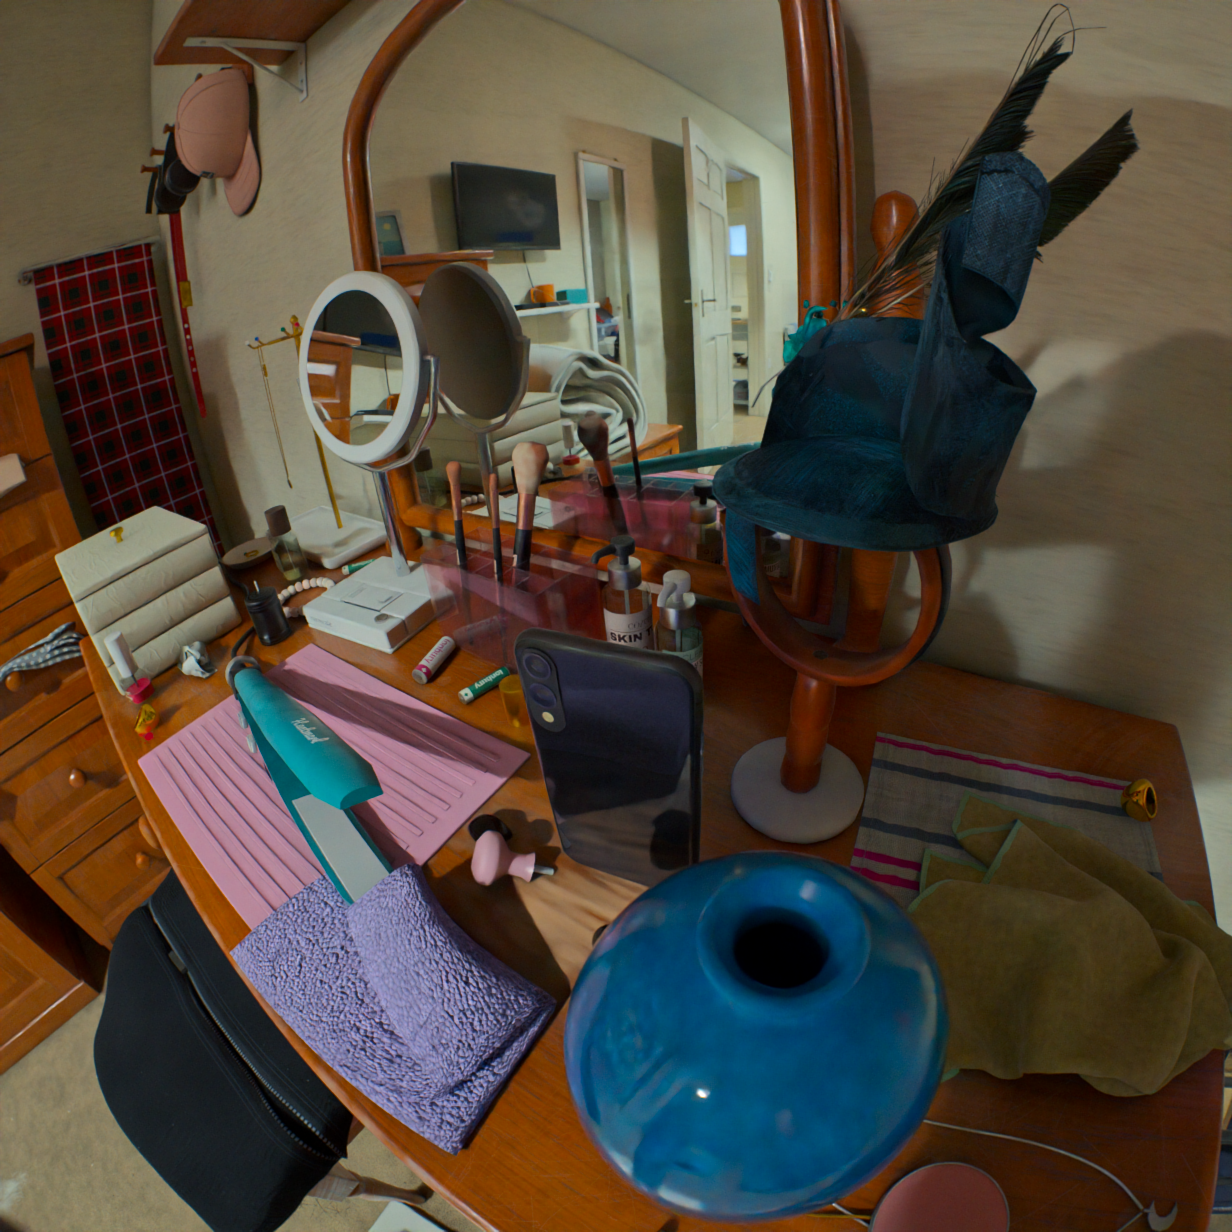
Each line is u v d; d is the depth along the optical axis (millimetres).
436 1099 158
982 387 148
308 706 402
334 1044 171
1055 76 188
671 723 195
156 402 1007
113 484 962
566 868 278
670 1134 71
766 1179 64
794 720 279
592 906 256
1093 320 254
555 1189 136
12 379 514
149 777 324
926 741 333
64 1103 433
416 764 347
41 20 370
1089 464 295
